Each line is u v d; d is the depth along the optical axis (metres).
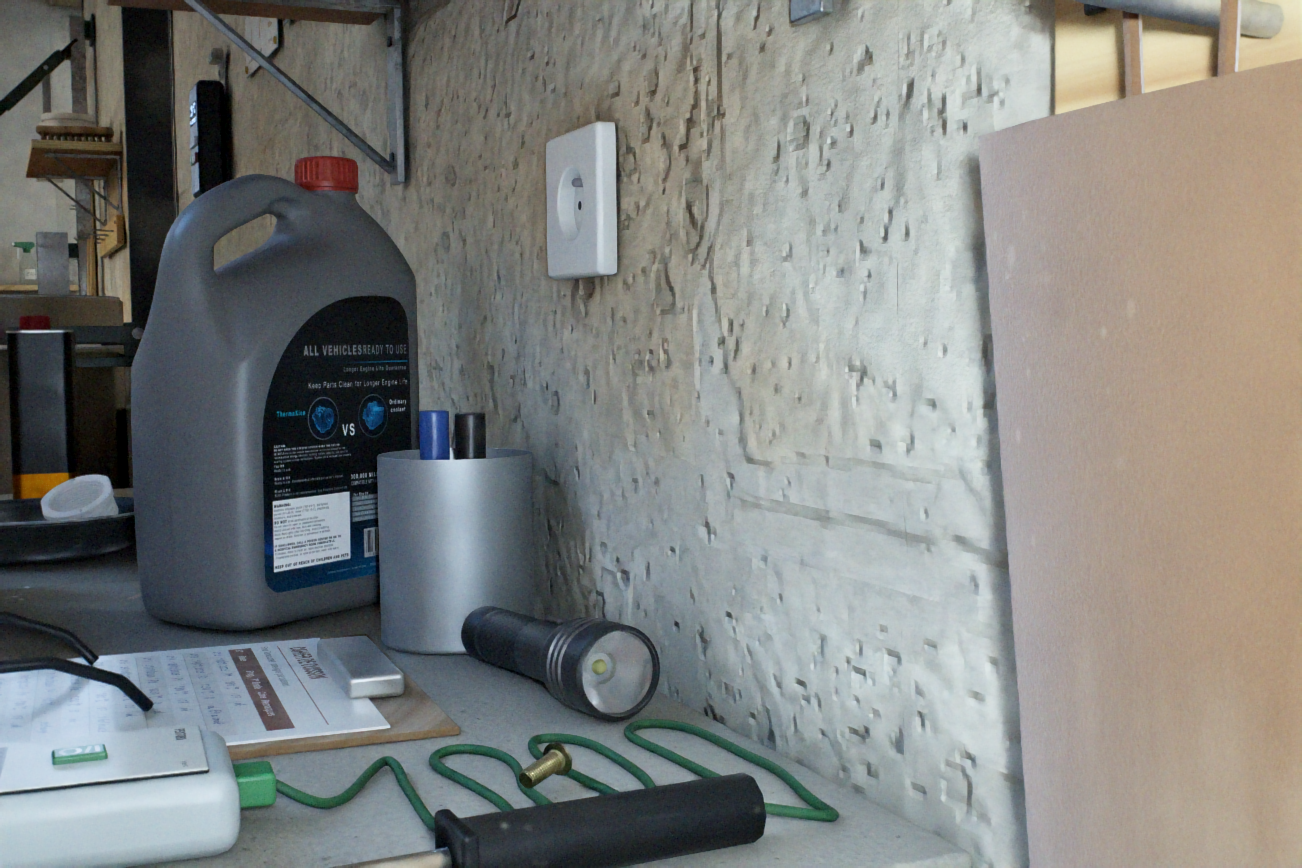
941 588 0.522
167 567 0.892
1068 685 0.362
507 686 0.747
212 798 0.497
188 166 2.386
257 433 0.872
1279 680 0.305
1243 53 0.358
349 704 0.692
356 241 0.958
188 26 2.323
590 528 0.825
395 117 1.141
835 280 0.575
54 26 6.828
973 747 0.509
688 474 0.706
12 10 6.750
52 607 0.988
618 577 0.790
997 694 0.497
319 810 0.553
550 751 0.580
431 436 0.863
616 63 0.767
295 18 1.196
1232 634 0.314
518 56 0.904
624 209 0.764
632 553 0.774
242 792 0.526
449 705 0.710
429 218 1.100
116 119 3.651
